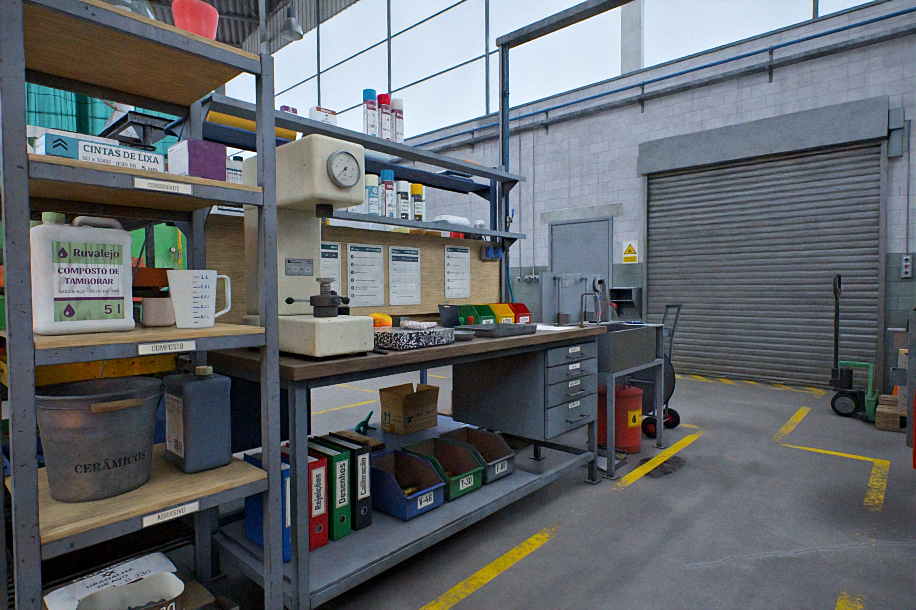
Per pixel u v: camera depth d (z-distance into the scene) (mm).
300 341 1610
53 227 1161
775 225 5878
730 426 4106
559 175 7778
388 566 1797
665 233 6711
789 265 5788
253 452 3521
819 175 5600
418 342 1892
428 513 2119
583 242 7543
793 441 3702
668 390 3886
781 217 5842
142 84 1524
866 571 2016
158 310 1419
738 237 6132
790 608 1788
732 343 6182
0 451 1366
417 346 1888
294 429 1523
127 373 1721
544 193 7964
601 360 3028
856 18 5366
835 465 3204
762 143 5779
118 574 1493
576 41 7671
